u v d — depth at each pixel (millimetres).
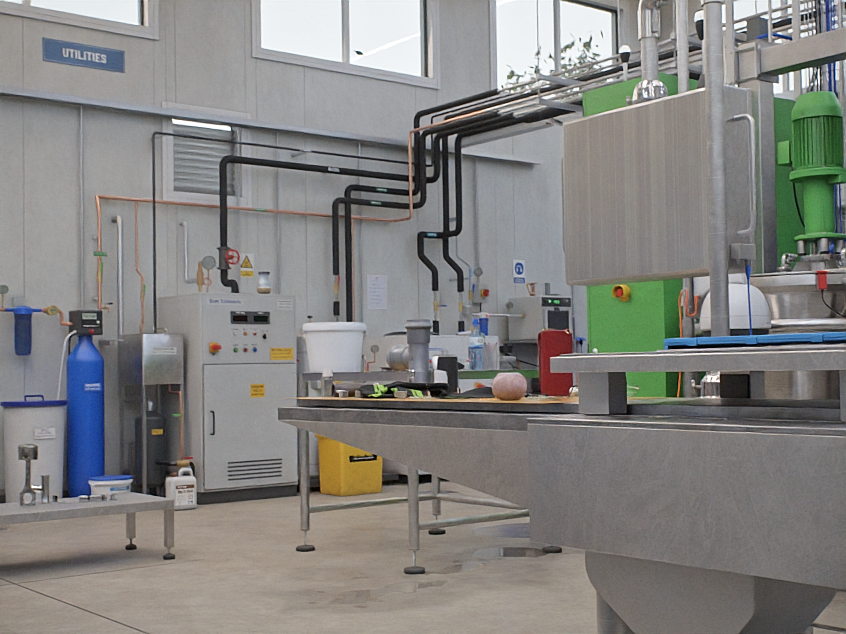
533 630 4237
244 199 9554
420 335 3636
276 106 9793
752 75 5876
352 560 5848
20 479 7922
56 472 8037
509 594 4911
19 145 8450
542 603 4715
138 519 7639
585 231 3524
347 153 10219
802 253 5338
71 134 8691
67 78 8691
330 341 6082
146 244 9021
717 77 3075
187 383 8581
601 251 3472
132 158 8980
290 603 4799
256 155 9654
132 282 8938
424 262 10430
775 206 5889
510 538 6509
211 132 9549
